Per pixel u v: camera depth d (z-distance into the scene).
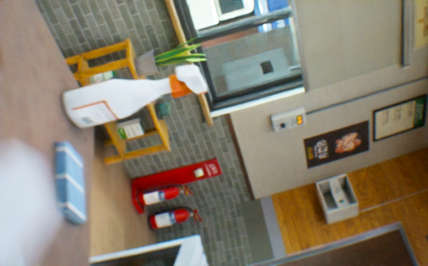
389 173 4.336
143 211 4.139
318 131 4.071
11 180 0.082
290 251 4.042
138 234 3.892
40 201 0.092
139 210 4.072
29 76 0.839
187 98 3.690
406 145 4.350
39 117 0.833
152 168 4.125
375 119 4.042
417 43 3.600
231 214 4.489
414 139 4.313
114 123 3.548
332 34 3.425
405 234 3.833
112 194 3.546
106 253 3.030
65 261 0.752
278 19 3.429
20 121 0.753
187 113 3.782
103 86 0.961
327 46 3.485
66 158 0.848
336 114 3.973
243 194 4.484
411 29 3.524
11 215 0.078
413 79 3.840
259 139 4.045
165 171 4.142
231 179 4.325
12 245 0.074
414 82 3.804
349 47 3.514
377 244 3.906
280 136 4.053
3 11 0.800
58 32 3.229
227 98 3.875
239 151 4.097
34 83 0.853
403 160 4.392
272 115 3.868
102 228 3.110
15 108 0.749
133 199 4.002
